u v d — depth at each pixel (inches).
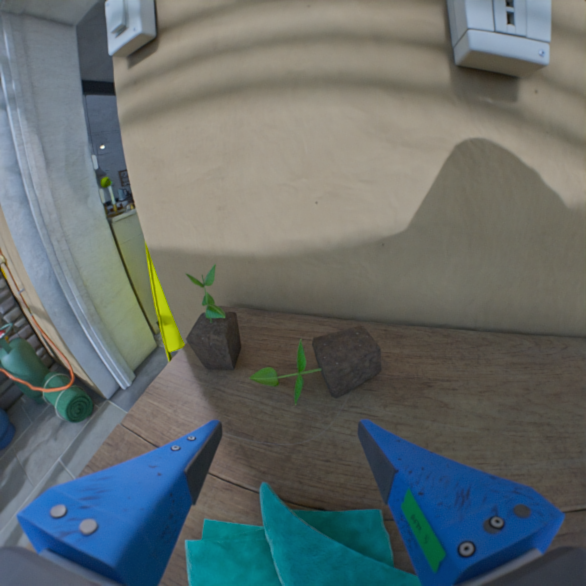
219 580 2.52
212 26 5.71
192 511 4.35
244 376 8.41
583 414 3.95
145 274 59.99
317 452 5.77
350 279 10.18
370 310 10.65
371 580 2.47
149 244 12.92
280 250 10.51
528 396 5.46
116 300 47.91
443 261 8.39
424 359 8.04
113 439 6.01
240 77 6.92
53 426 36.07
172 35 6.09
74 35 19.81
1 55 10.95
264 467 5.50
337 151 7.66
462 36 3.36
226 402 7.47
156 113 8.47
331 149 7.68
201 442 3.20
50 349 49.60
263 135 8.07
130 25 5.05
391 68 5.39
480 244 7.47
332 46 5.49
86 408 39.25
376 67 5.53
